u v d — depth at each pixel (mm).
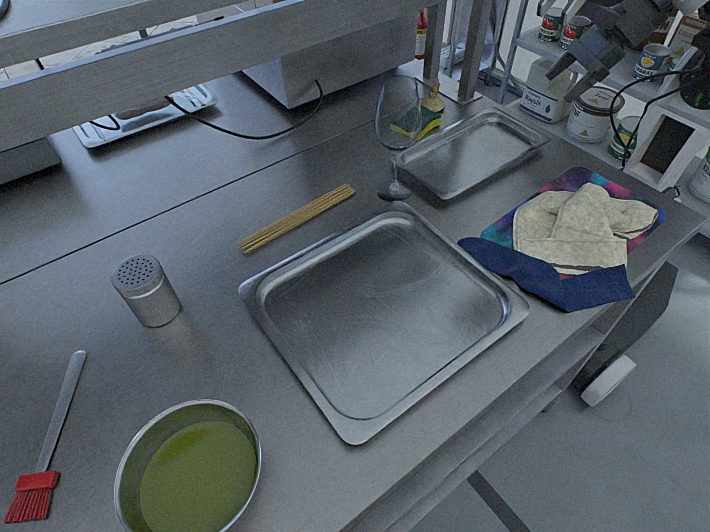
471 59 1036
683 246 1986
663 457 1415
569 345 1096
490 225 831
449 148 989
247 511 533
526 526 1299
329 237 794
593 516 1312
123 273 647
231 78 1212
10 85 600
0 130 622
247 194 903
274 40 784
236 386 636
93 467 569
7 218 871
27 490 545
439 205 872
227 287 751
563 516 1314
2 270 785
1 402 627
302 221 848
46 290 754
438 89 1070
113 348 680
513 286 742
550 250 772
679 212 848
